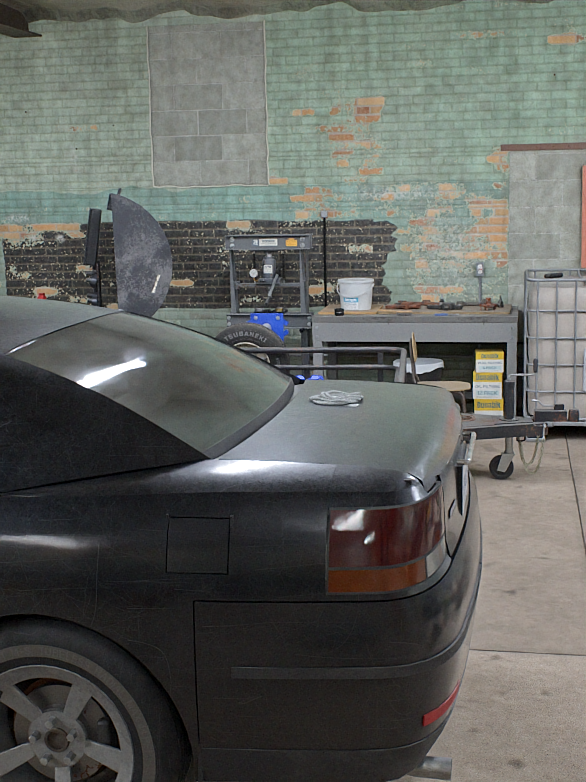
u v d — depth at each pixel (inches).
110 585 117.35
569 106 354.18
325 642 115.72
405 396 159.10
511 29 353.62
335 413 145.82
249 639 116.19
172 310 388.66
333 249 375.06
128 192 384.67
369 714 117.00
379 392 161.63
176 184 381.16
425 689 118.15
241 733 118.25
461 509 140.04
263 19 367.00
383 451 127.35
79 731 124.89
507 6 352.71
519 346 369.06
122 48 376.98
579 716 159.59
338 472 119.84
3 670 122.34
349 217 372.34
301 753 118.19
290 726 117.63
